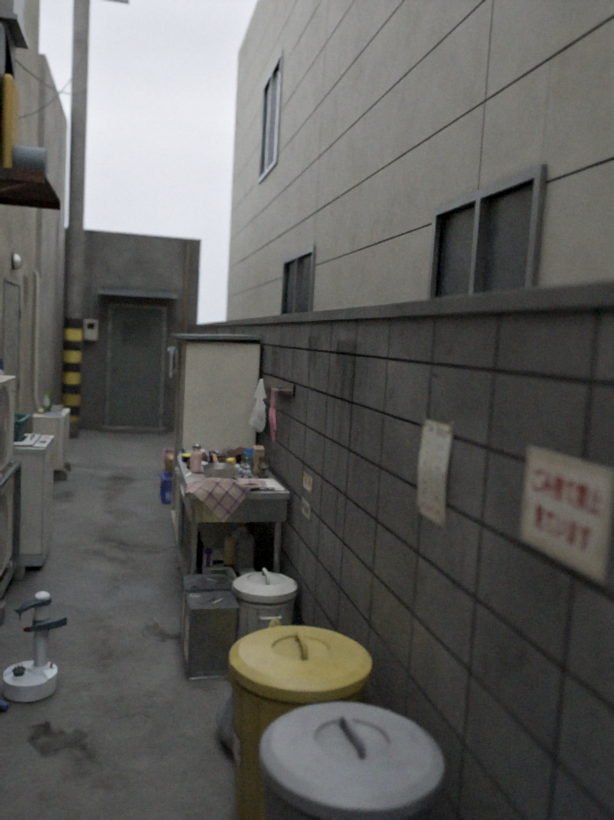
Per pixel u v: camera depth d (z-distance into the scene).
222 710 3.163
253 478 4.323
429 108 3.712
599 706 1.373
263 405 4.770
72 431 10.587
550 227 2.579
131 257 11.531
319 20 6.153
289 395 4.138
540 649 1.596
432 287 3.557
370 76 4.704
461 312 1.993
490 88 3.064
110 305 11.506
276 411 4.579
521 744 1.637
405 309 2.410
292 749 1.829
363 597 2.766
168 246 11.645
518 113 2.828
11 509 4.527
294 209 6.887
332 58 5.679
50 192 3.899
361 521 2.822
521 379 1.691
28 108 7.241
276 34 8.172
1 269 6.115
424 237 3.718
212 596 3.591
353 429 2.966
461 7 3.375
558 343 1.548
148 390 11.772
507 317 1.765
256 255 9.023
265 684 2.210
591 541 1.408
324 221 5.749
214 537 5.187
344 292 5.123
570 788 1.453
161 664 3.566
